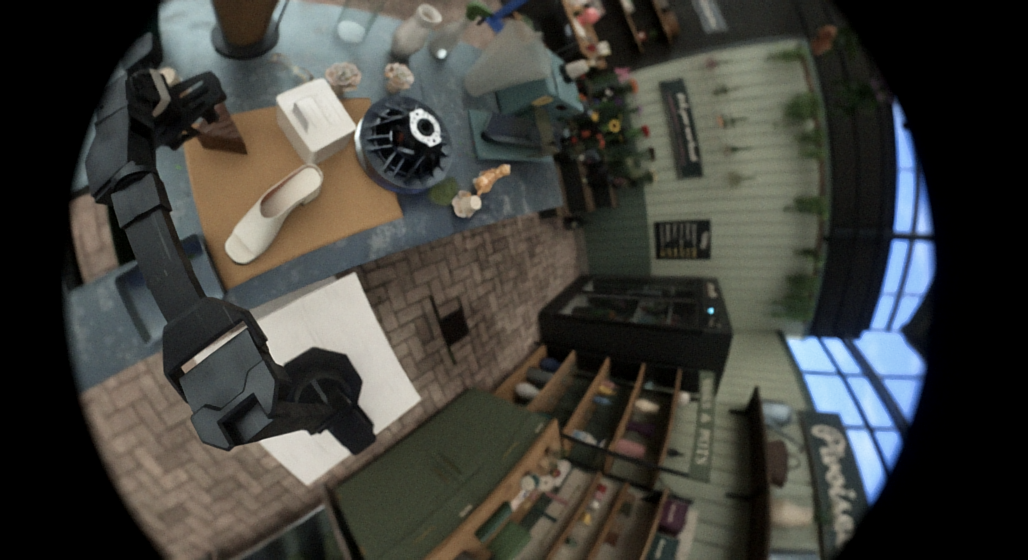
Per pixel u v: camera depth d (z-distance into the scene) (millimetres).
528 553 878
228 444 91
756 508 542
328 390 393
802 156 1106
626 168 2553
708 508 757
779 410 895
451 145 631
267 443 323
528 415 1442
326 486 993
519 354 2479
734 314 2153
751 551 371
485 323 2092
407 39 433
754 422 1011
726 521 624
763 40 857
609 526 858
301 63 324
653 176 2210
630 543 771
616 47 1919
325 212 440
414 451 1269
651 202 2506
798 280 1452
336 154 441
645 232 2691
